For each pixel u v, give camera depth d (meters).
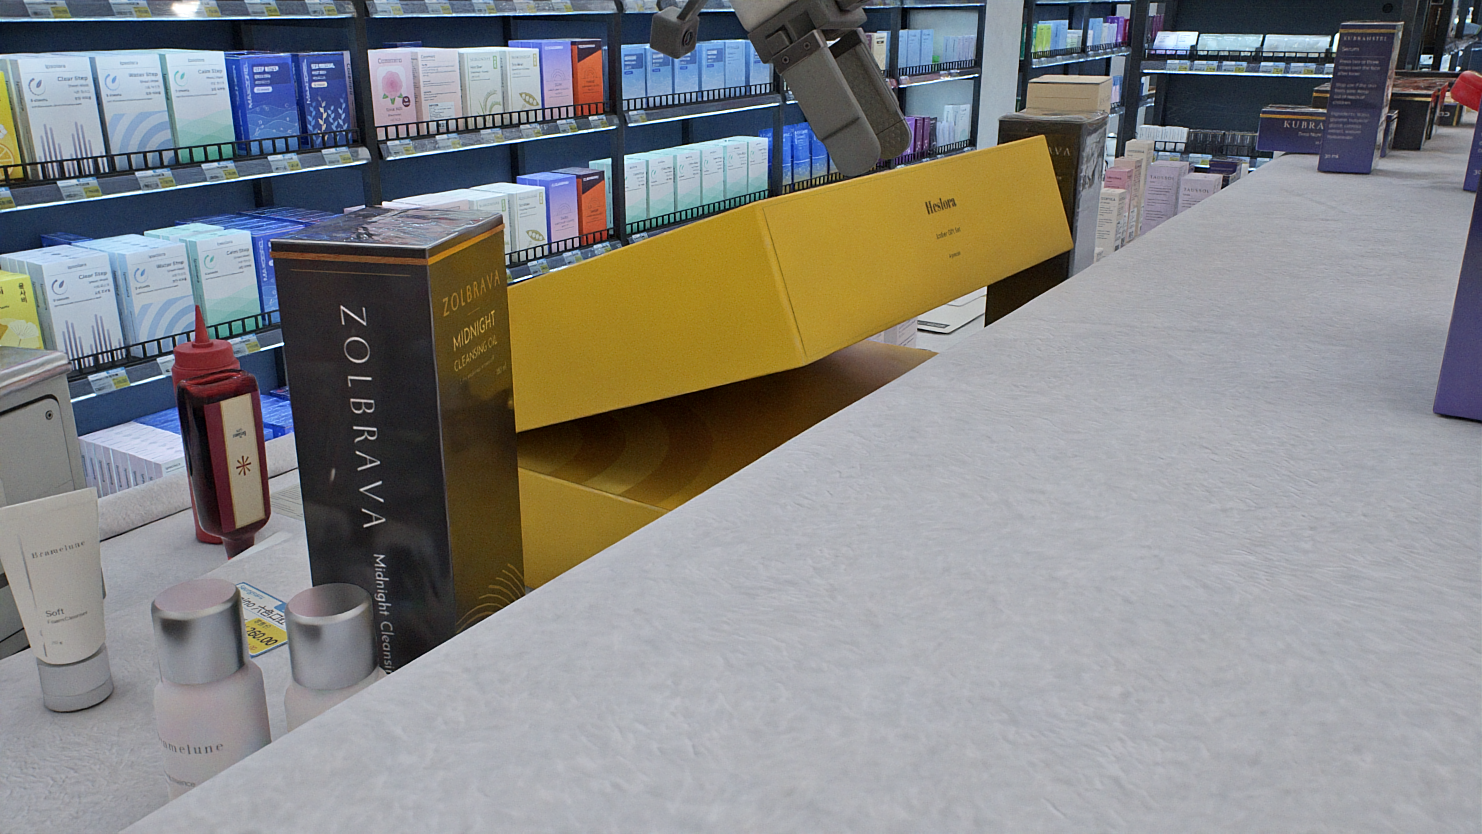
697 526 0.300
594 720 0.220
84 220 2.640
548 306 0.553
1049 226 0.684
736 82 4.010
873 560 0.282
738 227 0.483
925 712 0.224
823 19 0.723
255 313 2.598
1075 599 0.265
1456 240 0.646
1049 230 0.683
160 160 2.343
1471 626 0.255
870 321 0.525
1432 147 1.021
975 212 0.617
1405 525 0.302
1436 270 0.576
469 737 0.215
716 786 0.202
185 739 0.409
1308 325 0.483
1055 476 0.332
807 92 0.728
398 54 2.801
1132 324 0.483
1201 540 0.294
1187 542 0.292
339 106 2.685
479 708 0.224
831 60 0.722
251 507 0.982
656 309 0.518
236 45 2.864
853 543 0.291
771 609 0.260
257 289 2.592
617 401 0.545
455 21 3.425
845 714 0.223
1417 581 0.274
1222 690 0.231
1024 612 0.259
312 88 2.619
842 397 0.692
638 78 3.557
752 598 0.265
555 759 0.209
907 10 5.736
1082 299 0.523
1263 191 0.803
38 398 0.718
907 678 0.234
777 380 0.721
